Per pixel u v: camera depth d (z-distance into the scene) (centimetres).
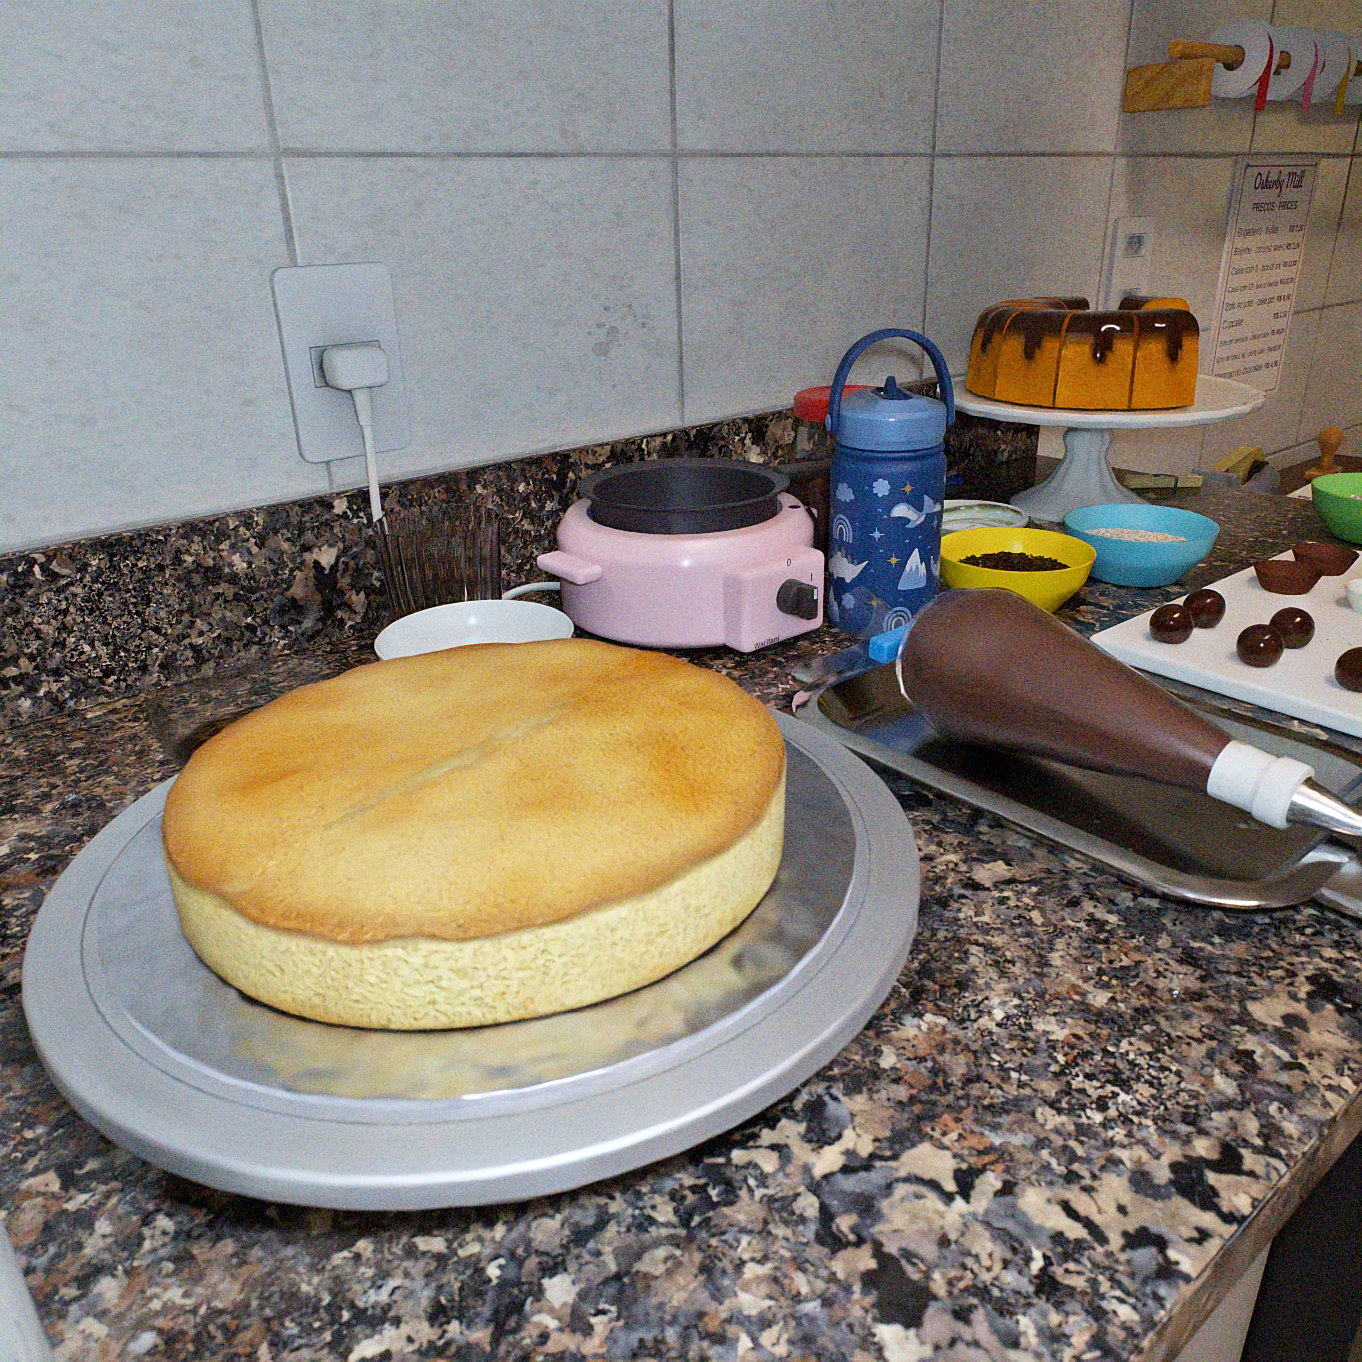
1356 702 57.9
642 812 30.7
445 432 75.4
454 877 28.3
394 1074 26.1
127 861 35.1
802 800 37.4
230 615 68.8
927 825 50.2
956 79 96.7
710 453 90.2
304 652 72.4
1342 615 69.6
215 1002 28.7
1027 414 86.7
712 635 68.1
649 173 79.7
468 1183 23.7
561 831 30.0
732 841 29.9
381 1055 26.7
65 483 61.5
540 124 73.2
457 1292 29.2
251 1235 31.0
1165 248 126.3
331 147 65.2
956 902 44.6
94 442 61.8
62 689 63.8
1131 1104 34.5
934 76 94.9
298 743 35.4
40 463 60.4
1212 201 129.7
